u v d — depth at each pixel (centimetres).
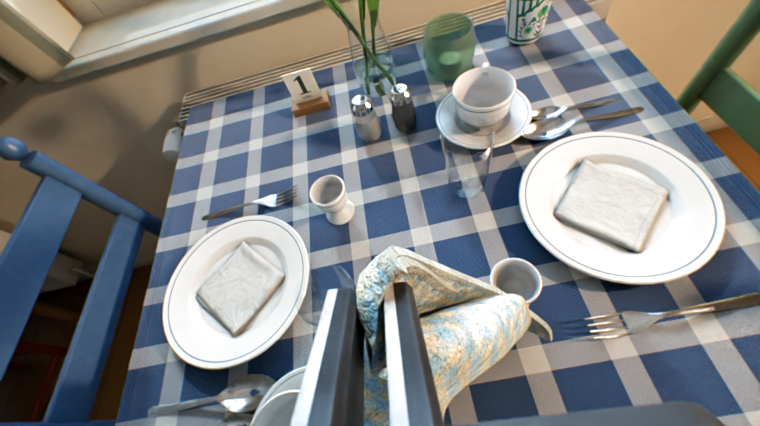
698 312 33.9
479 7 72.2
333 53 75.9
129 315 138.7
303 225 50.3
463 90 51.5
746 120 47.7
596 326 35.8
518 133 48.2
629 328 35.0
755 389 30.6
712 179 40.8
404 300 9.5
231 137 63.8
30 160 49.2
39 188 49.8
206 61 76.8
